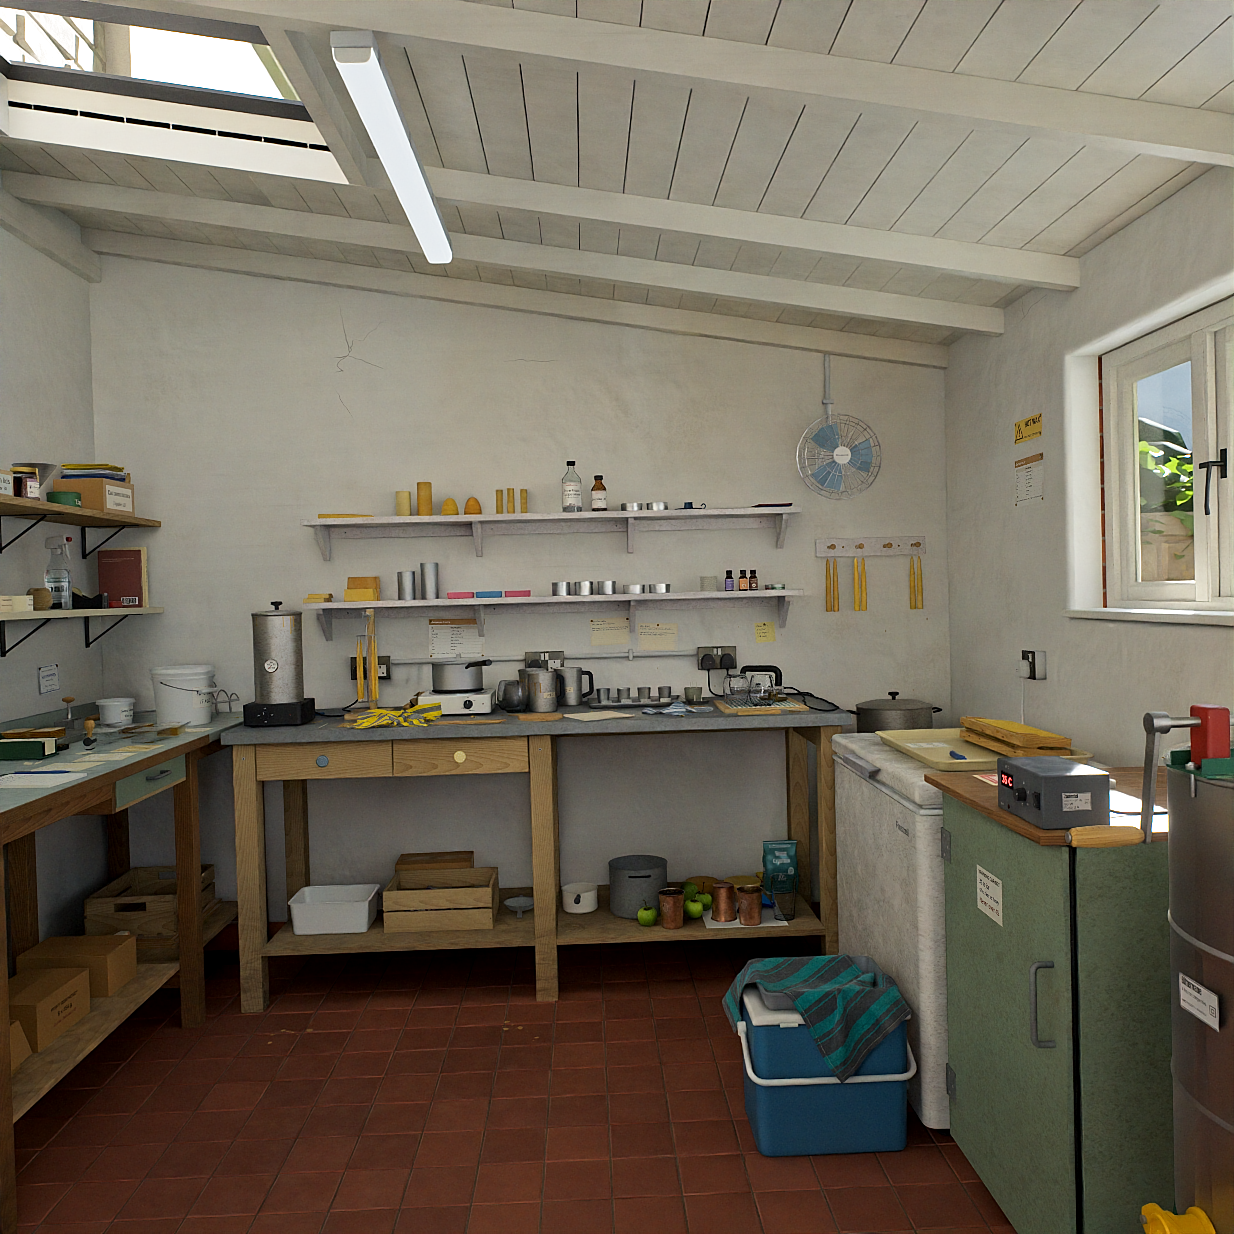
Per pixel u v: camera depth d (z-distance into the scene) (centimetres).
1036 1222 193.5
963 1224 215.0
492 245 339.2
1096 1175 179.8
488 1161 243.9
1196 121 207.0
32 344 350.0
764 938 393.8
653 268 341.0
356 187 287.1
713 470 400.4
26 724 336.1
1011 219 272.2
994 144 232.6
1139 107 206.6
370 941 341.1
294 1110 270.9
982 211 269.5
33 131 282.7
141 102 283.5
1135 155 229.4
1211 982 131.3
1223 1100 129.8
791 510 381.2
